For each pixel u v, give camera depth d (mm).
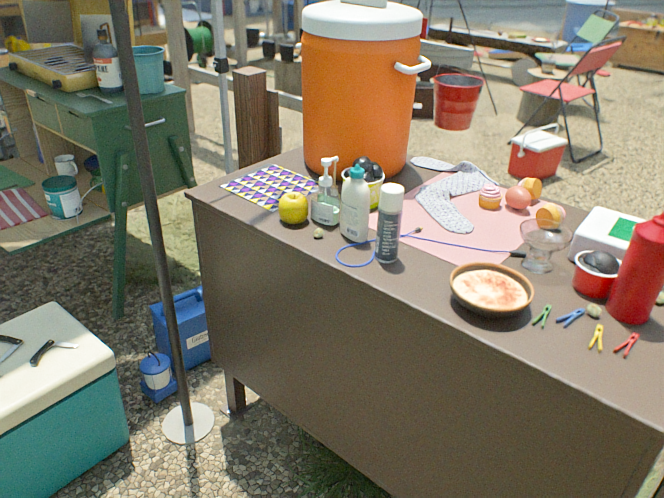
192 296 2120
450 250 1241
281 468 1755
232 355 1689
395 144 1515
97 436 1690
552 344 978
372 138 1467
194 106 4947
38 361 1558
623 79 6132
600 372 921
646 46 6332
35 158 2644
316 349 1368
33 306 2435
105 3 2336
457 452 1166
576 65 3677
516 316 1045
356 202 1208
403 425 1254
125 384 2051
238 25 5810
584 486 974
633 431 864
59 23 2502
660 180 3776
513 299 1044
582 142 4384
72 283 2589
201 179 3613
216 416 1927
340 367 1329
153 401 1983
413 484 1320
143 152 1341
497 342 979
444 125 2954
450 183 1514
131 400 1984
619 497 933
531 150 3578
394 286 1119
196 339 2067
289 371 1498
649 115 5026
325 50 1366
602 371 923
